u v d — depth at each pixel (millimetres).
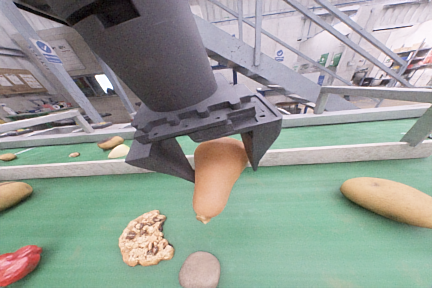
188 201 257
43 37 2673
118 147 465
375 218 195
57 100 3288
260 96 109
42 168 353
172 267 165
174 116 87
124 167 343
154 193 285
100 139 629
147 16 54
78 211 261
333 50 4018
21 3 1846
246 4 4944
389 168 286
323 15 5050
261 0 1022
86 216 248
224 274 154
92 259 182
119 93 2173
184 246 185
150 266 168
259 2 1029
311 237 180
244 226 203
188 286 132
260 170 322
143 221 215
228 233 195
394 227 182
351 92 383
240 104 82
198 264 146
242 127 88
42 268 178
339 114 526
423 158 304
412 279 136
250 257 167
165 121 92
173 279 155
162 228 208
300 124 557
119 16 58
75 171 358
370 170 286
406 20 5126
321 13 4948
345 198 230
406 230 177
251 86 3849
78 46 2754
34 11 1977
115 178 350
